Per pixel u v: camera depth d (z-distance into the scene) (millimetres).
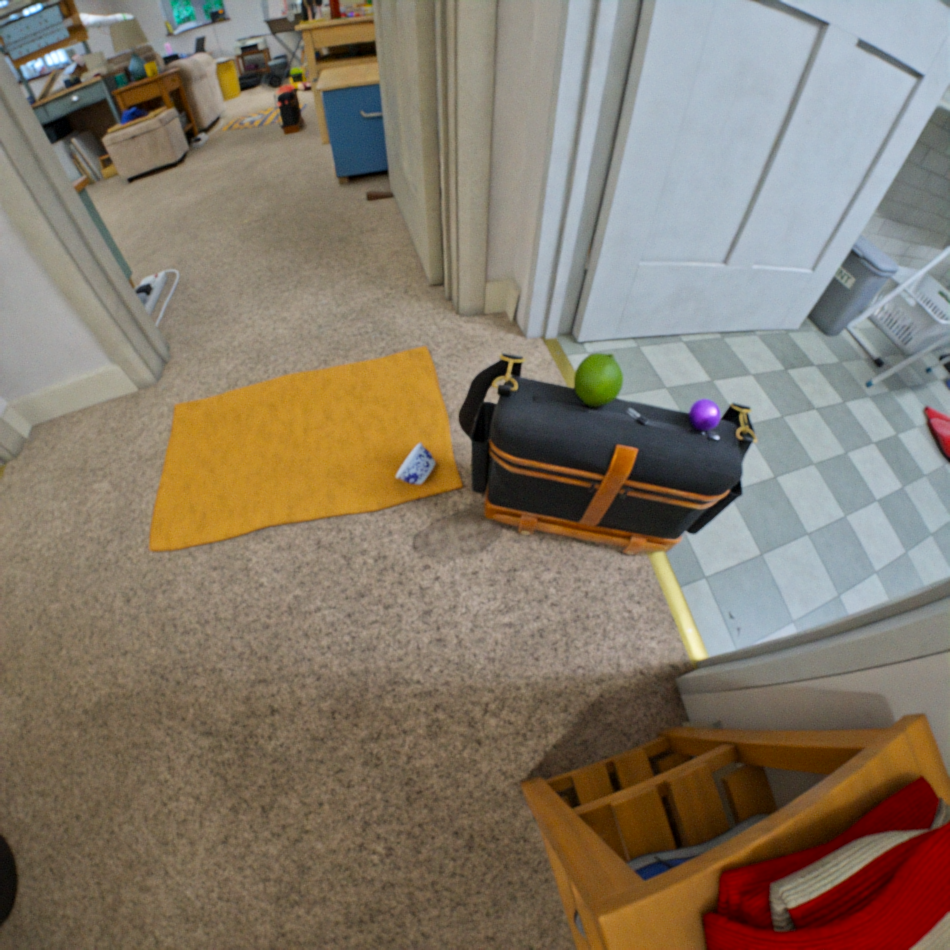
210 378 955
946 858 96
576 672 626
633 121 556
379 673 619
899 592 675
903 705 223
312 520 759
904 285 1009
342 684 606
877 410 970
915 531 755
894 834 121
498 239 913
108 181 2131
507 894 437
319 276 1188
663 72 481
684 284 909
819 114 533
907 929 80
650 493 564
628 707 594
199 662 603
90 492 768
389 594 691
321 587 691
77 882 359
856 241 912
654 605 685
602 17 421
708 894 146
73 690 540
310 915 401
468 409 690
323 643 640
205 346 1022
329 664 622
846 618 335
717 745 405
